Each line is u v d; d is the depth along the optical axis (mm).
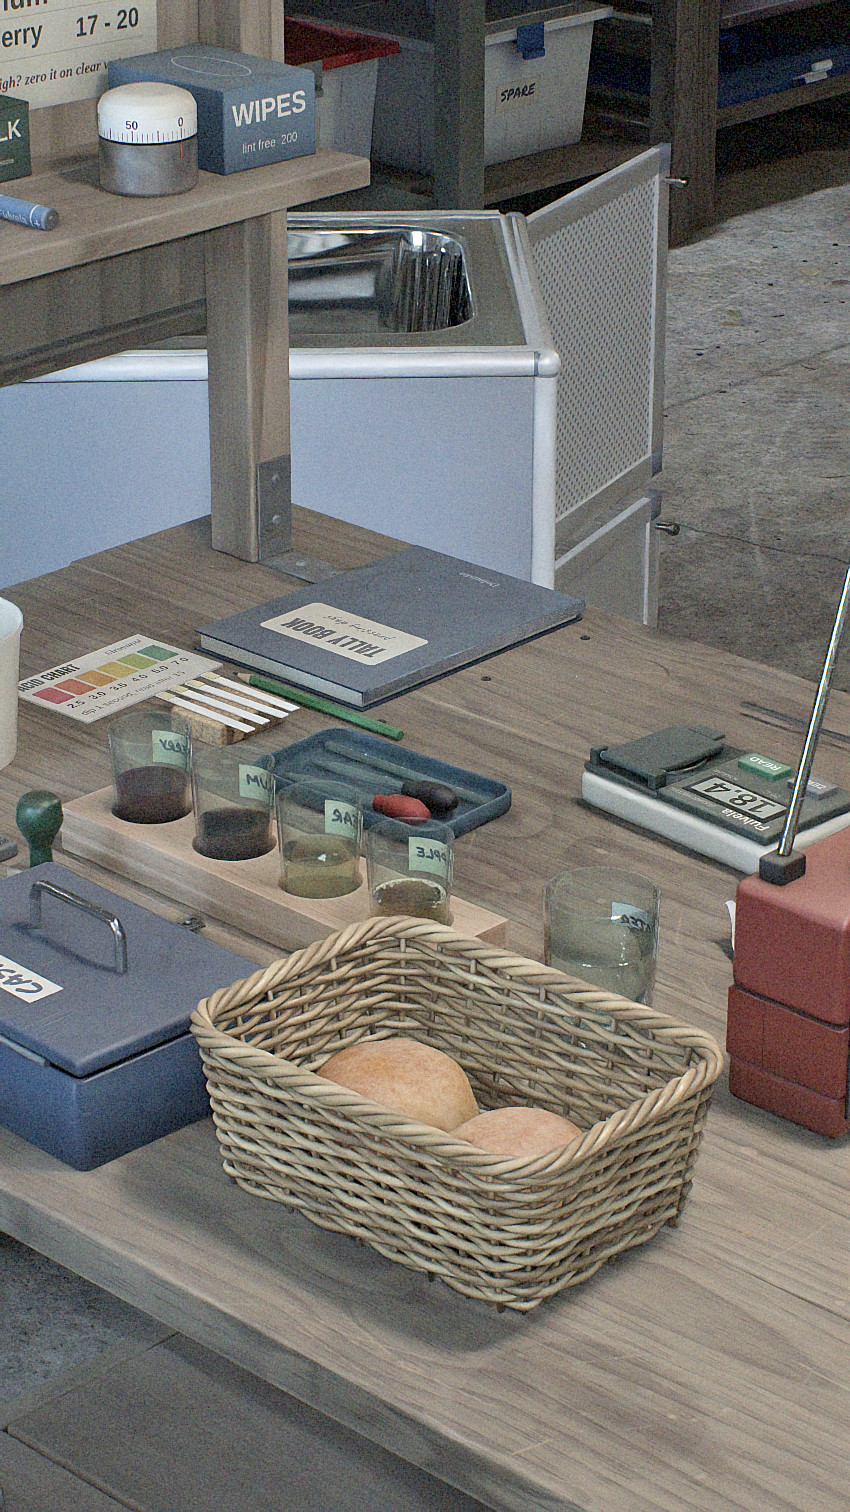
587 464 3509
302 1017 1828
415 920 1856
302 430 2880
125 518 2904
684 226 6016
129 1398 2506
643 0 6094
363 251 3194
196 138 2292
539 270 3329
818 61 6349
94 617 2484
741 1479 1576
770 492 4926
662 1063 1768
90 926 1918
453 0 5383
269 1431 2471
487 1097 1846
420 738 2299
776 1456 1592
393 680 2346
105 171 2288
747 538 4766
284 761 2252
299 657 2381
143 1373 2534
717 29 5982
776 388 5330
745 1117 1862
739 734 2304
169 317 2509
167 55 2397
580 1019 1801
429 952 1855
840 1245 1750
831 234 6068
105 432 2874
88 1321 3070
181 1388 2517
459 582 2503
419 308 3204
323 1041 1842
